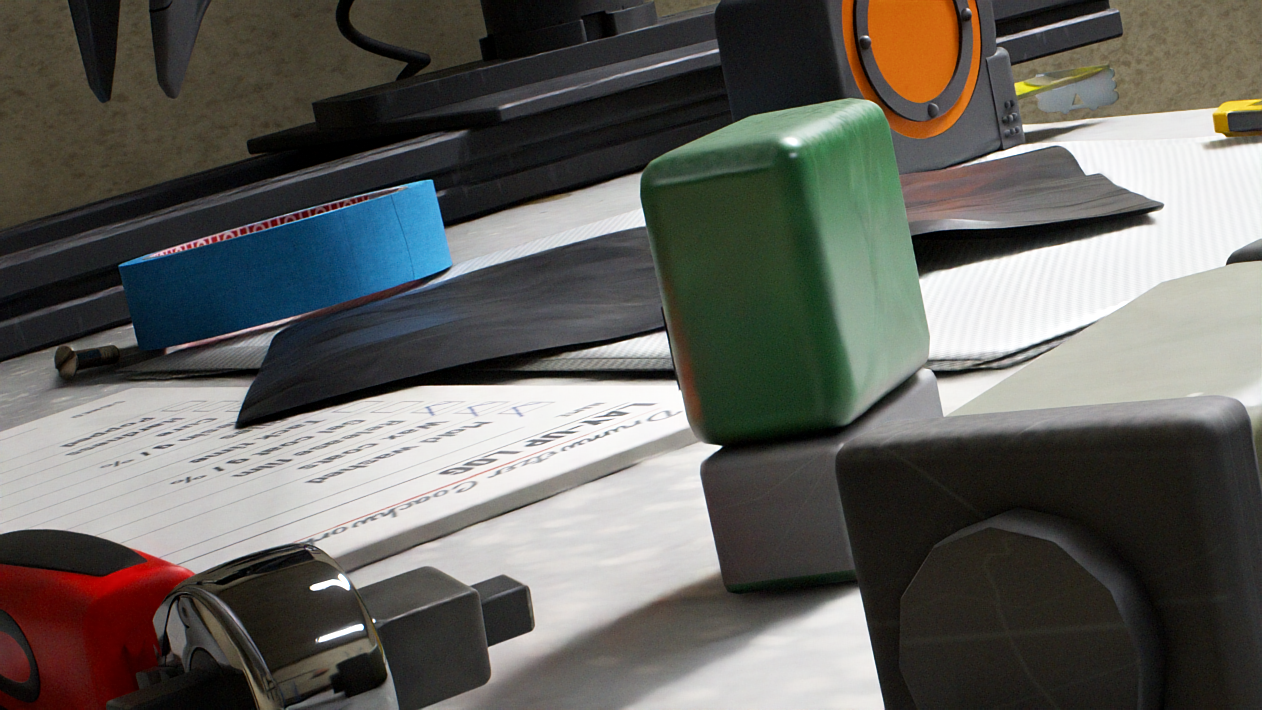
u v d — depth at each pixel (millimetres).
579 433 564
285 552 356
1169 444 291
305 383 667
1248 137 813
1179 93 1856
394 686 354
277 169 1132
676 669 402
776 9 830
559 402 603
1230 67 1889
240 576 350
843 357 420
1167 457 291
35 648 405
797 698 377
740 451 424
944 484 303
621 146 1081
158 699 346
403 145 1028
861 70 835
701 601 436
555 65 1120
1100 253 660
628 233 796
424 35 1454
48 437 709
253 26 1383
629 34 1133
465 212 1039
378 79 1437
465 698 408
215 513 560
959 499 303
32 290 931
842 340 419
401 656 363
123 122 1335
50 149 1309
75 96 1316
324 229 825
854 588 425
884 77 843
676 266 418
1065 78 946
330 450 603
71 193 1318
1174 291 368
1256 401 304
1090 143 869
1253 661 296
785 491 422
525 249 888
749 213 413
